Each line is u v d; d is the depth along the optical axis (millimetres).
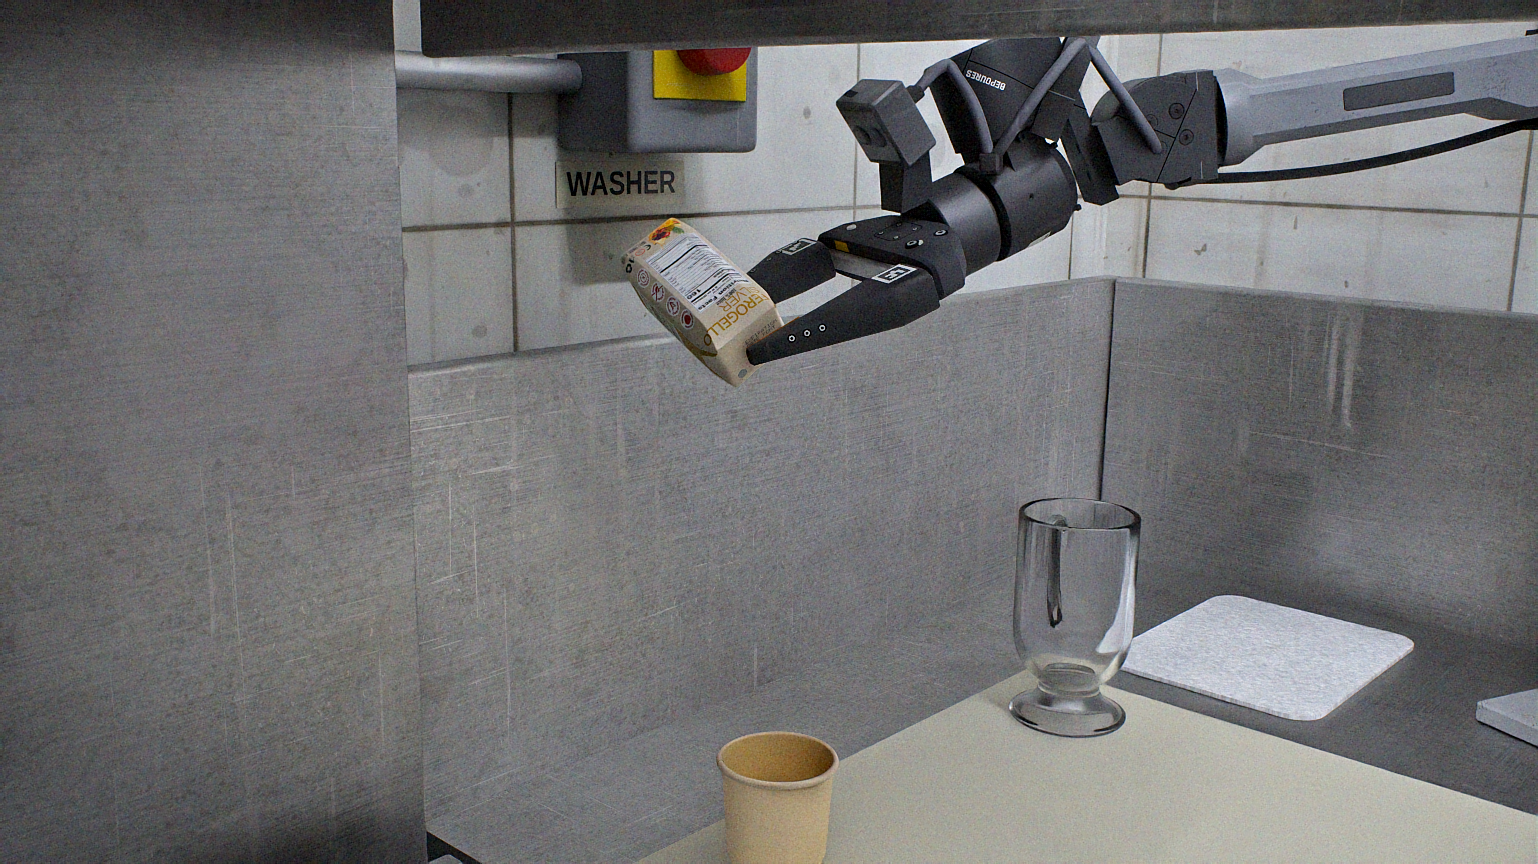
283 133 603
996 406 1135
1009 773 840
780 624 975
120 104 551
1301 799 814
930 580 1104
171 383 583
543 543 805
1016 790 819
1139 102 776
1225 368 1188
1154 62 1215
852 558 1024
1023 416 1168
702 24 520
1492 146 1047
